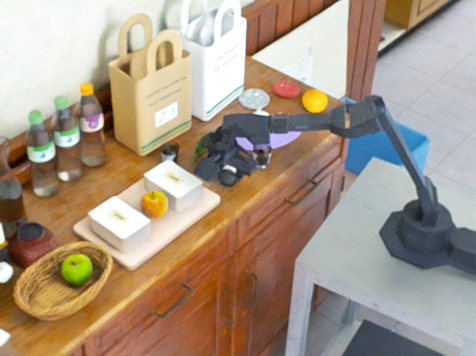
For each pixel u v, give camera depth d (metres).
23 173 2.088
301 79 3.039
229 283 2.244
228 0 2.187
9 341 1.686
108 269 1.823
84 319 1.782
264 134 1.900
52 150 2.000
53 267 1.895
